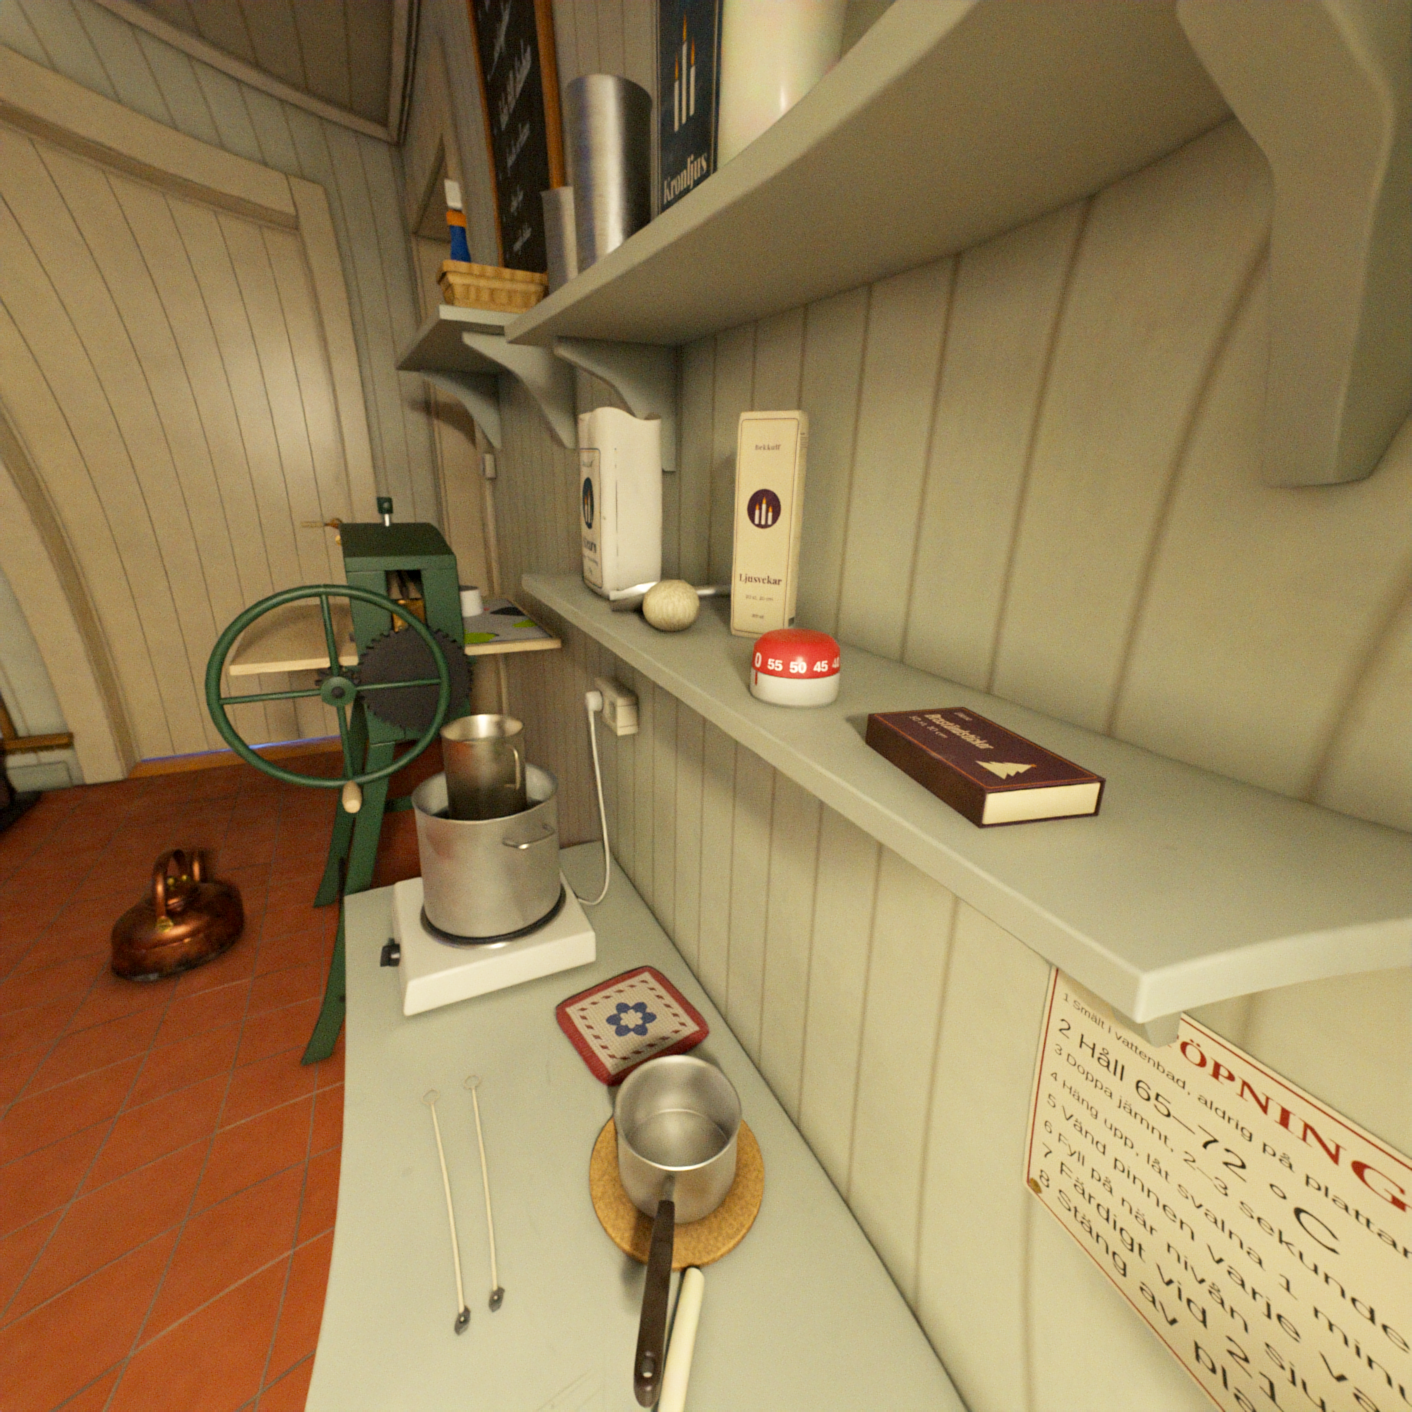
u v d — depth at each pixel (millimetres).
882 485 630
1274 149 305
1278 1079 425
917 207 443
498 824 1062
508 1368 710
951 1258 688
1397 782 365
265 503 3055
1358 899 309
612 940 1243
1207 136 413
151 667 3072
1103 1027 503
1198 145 416
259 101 2660
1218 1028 443
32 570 2726
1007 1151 602
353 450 2969
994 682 545
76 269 2720
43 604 2760
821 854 786
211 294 2829
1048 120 362
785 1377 705
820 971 819
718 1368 707
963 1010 621
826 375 683
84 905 2227
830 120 348
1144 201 432
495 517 2218
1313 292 324
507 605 1963
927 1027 666
